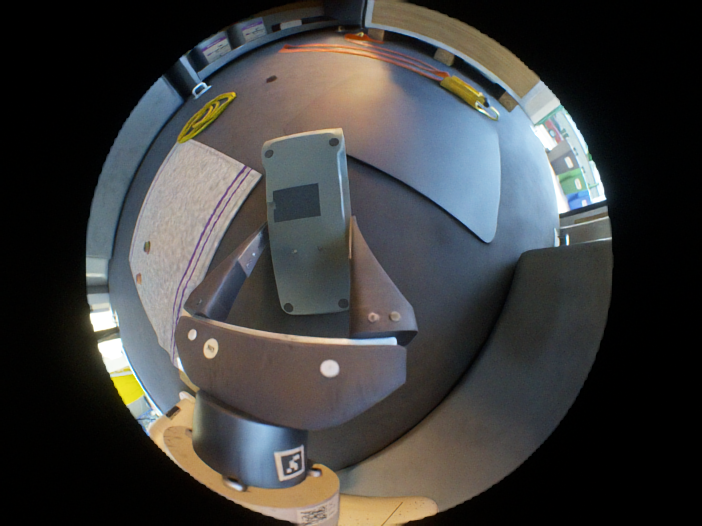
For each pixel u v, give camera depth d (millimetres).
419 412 166
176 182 164
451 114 187
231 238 168
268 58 194
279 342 51
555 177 935
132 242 150
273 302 167
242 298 166
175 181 164
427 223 177
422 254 175
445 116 185
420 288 173
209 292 73
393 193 177
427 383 168
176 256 160
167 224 160
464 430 84
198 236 163
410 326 60
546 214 195
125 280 145
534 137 229
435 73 202
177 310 148
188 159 167
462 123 187
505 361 108
